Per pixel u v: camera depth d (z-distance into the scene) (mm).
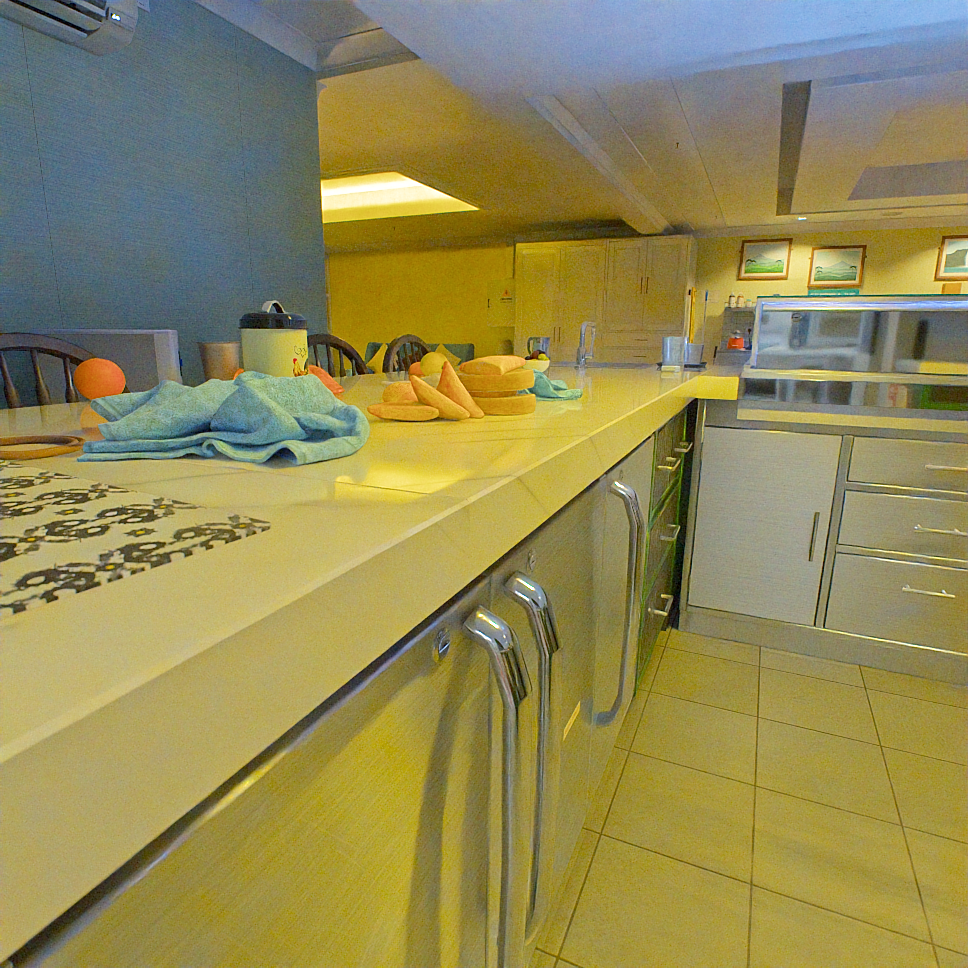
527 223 7157
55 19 1930
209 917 303
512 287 7976
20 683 214
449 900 590
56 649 238
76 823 202
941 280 6188
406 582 388
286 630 289
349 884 420
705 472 2016
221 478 521
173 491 477
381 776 445
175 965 286
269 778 334
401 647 459
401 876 491
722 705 1767
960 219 5990
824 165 4320
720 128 3595
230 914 316
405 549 382
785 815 1357
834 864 1229
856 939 1072
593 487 950
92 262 2204
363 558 343
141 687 220
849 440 1821
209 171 2611
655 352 6860
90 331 1735
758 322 1846
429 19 2140
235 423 638
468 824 614
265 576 312
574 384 1549
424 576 409
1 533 366
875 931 1087
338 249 9092
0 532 367
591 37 2260
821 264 6594
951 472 1729
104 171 2205
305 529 388
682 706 1762
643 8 2051
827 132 3621
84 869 207
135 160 2307
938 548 1782
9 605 269
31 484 484
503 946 609
